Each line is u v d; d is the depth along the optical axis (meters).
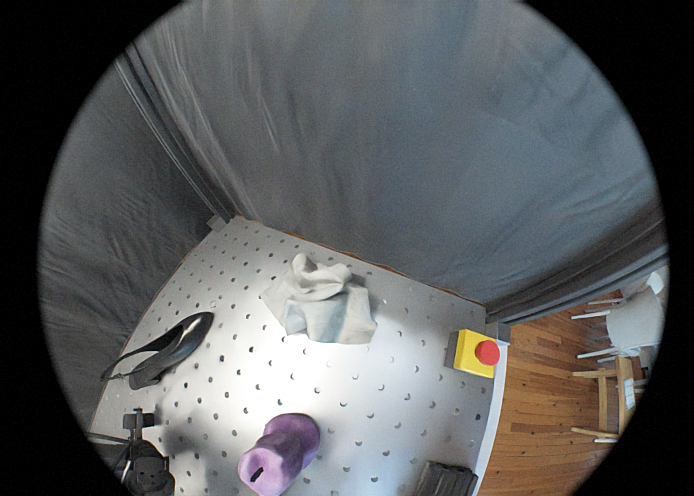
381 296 0.319
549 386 0.761
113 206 0.165
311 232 0.353
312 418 0.208
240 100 0.146
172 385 0.205
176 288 0.318
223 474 0.139
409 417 0.207
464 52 0.060
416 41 0.065
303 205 0.284
